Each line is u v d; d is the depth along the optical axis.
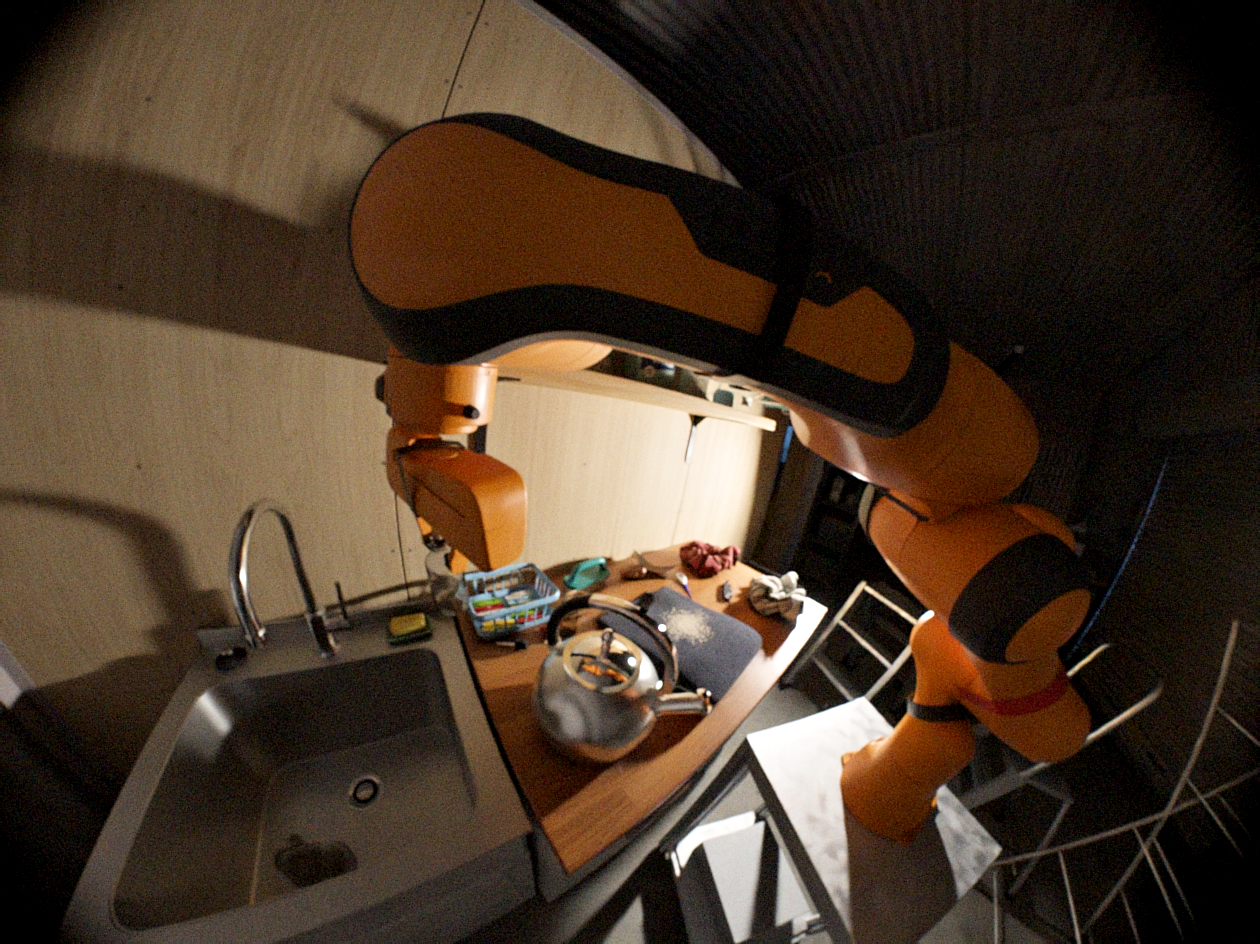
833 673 1.183
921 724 0.260
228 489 0.308
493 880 0.264
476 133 0.053
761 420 0.837
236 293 0.247
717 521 1.334
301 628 0.418
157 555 0.235
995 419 0.099
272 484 0.357
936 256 1.726
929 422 0.104
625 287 0.074
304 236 0.281
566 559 0.838
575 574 0.738
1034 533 0.105
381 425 0.460
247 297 0.259
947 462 0.116
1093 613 1.074
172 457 0.238
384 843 0.283
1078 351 1.387
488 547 0.187
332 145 0.245
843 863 0.218
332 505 0.435
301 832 0.238
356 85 0.217
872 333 0.074
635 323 0.078
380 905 0.139
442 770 0.450
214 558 0.304
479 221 0.061
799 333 0.076
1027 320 1.590
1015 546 0.106
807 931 0.328
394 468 0.254
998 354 2.186
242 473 0.320
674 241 0.067
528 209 0.062
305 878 0.181
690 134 0.619
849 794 0.309
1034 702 0.139
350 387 0.408
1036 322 1.531
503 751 0.371
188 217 0.163
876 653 1.031
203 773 0.169
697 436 1.047
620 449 0.841
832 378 0.081
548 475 0.722
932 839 0.211
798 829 0.278
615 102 0.471
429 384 0.171
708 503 1.232
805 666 1.356
